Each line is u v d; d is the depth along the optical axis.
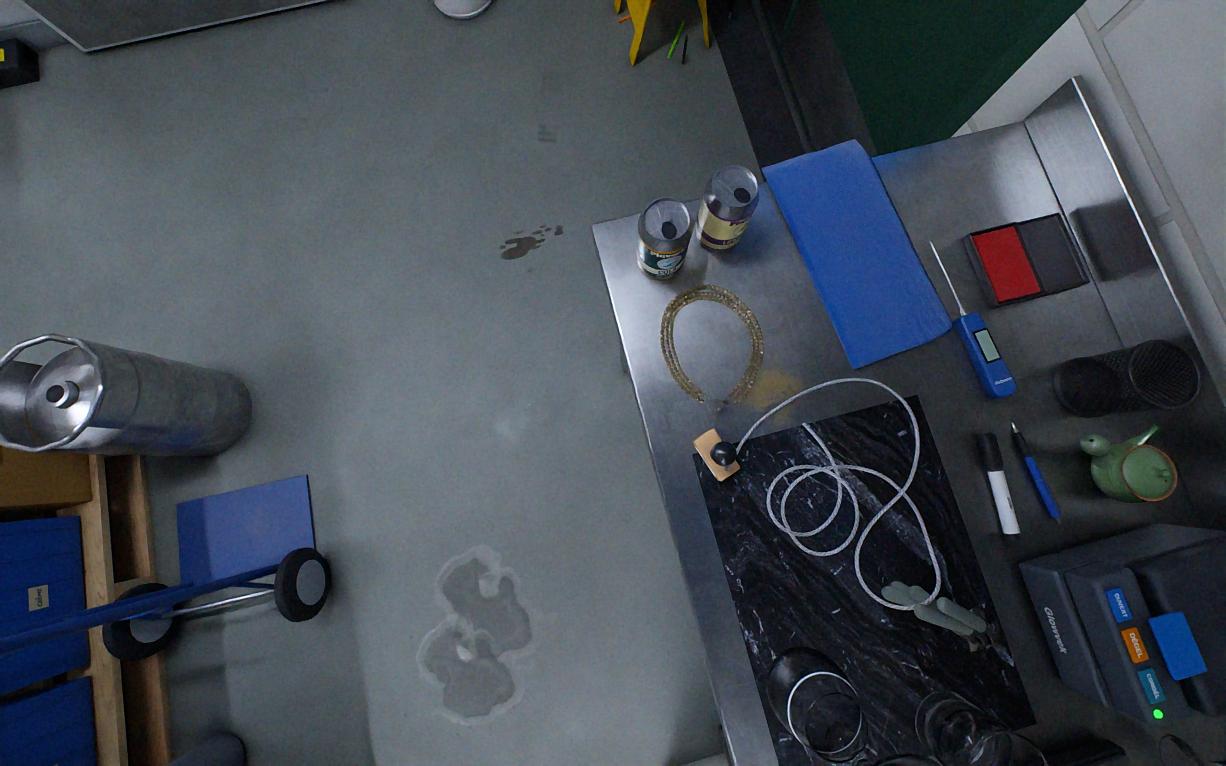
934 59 1.088
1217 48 0.503
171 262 1.612
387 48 1.751
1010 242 0.655
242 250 1.619
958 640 0.583
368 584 1.443
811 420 0.627
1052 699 0.573
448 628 1.424
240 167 1.670
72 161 1.672
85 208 1.643
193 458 1.504
